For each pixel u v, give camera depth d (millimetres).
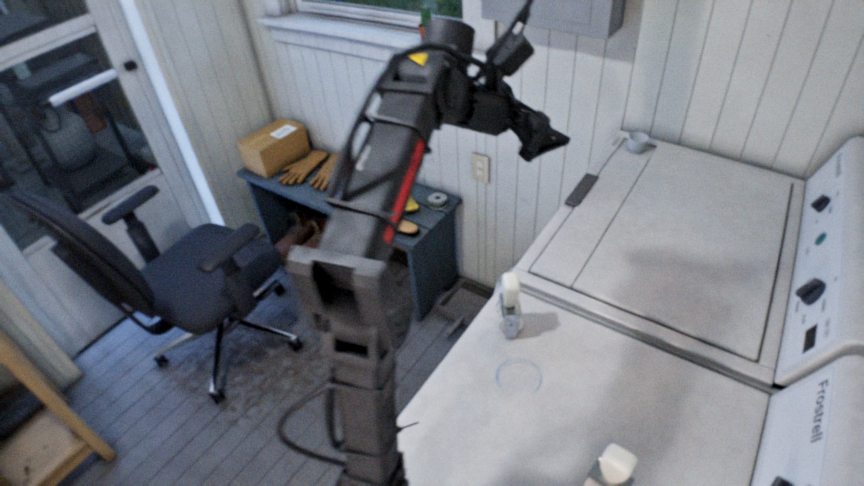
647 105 1350
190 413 1834
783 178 1209
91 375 1981
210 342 2088
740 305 905
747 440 719
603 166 1286
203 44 1965
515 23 533
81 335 2052
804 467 586
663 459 710
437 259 2043
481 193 1920
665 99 1311
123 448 1731
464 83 557
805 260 946
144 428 1791
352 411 520
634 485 686
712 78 1208
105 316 2125
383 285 412
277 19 1907
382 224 433
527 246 1949
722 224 1079
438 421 783
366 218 433
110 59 1793
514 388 819
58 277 1893
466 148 1826
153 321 2193
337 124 2161
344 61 1909
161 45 1821
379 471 555
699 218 1098
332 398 541
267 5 1929
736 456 702
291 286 2313
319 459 579
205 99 2063
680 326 880
